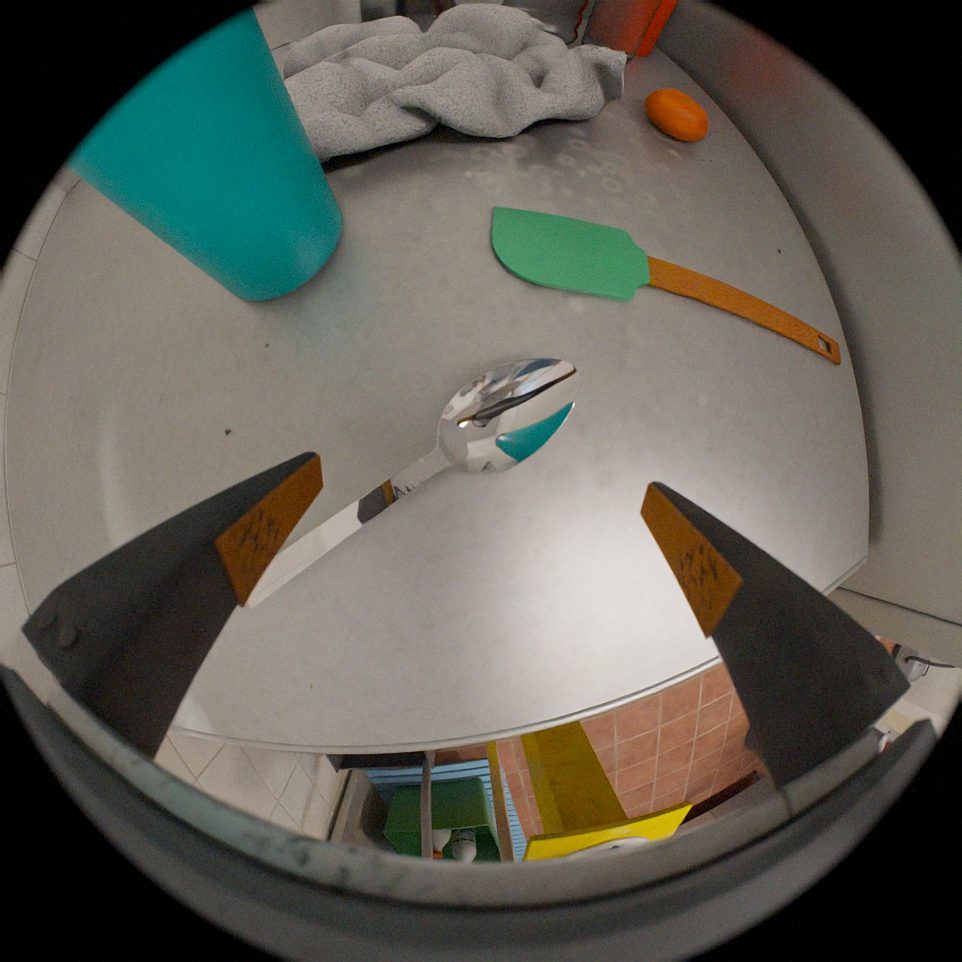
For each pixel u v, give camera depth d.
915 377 0.119
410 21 0.094
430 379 0.156
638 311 0.162
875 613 0.177
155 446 0.146
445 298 0.156
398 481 0.143
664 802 1.159
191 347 0.146
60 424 0.135
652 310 0.163
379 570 0.156
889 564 0.165
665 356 0.163
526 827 1.108
